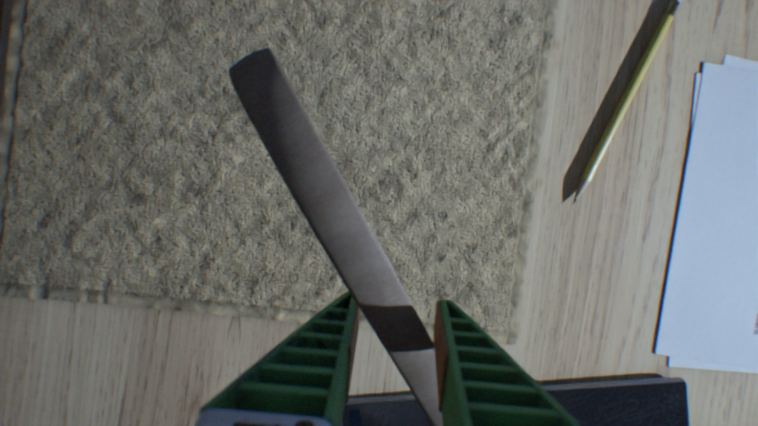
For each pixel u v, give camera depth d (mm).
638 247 410
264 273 394
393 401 394
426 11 394
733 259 411
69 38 384
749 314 413
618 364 411
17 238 385
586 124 406
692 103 409
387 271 194
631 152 408
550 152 405
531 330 408
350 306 195
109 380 395
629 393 399
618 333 411
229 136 390
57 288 387
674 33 407
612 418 399
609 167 407
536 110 399
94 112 386
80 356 393
